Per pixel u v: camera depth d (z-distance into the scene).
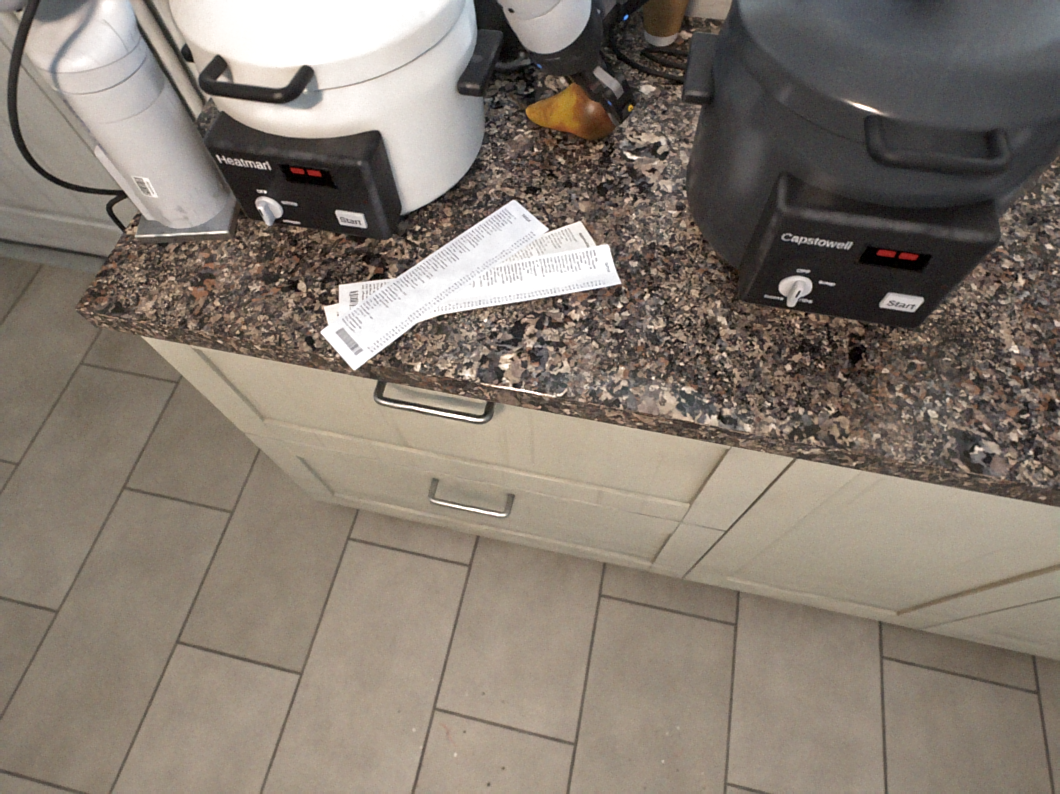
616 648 1.356
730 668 1.330
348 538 1.486
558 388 0.620
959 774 1.231
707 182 0.623
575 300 0.666
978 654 1.325
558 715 1.302
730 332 0.641
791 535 0.922
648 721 1.291
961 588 0.963
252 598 1.432
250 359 0.794
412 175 0.660
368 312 0.666
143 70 0.579
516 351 0.640
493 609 1.402
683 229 0.704
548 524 1.158
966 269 0.516
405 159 0.638
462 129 0.672
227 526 1.510
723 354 0.630
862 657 1.330
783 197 0.512
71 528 1.522
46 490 1.569
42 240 1.882
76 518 1.533
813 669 1.323
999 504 0.688
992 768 1.234
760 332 0.640
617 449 0.786
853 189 0.500
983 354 0.619
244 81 0.553
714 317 0.650
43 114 1.384
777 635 1.355
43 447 1.623
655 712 1.298
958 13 0.451
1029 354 0.617
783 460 0.694
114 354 1.745
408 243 0.709
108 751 1.303
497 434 0.830
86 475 1.584
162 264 0.709
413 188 0.675
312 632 1.394
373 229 0.655
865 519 0.808
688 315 0.652
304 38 0.523
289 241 0.717
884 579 1.008
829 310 0.597
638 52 0.843
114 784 1.276
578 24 0.568
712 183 0.614
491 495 1.054
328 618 1.406
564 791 1.241
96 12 0.539
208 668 1.368
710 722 1.286
